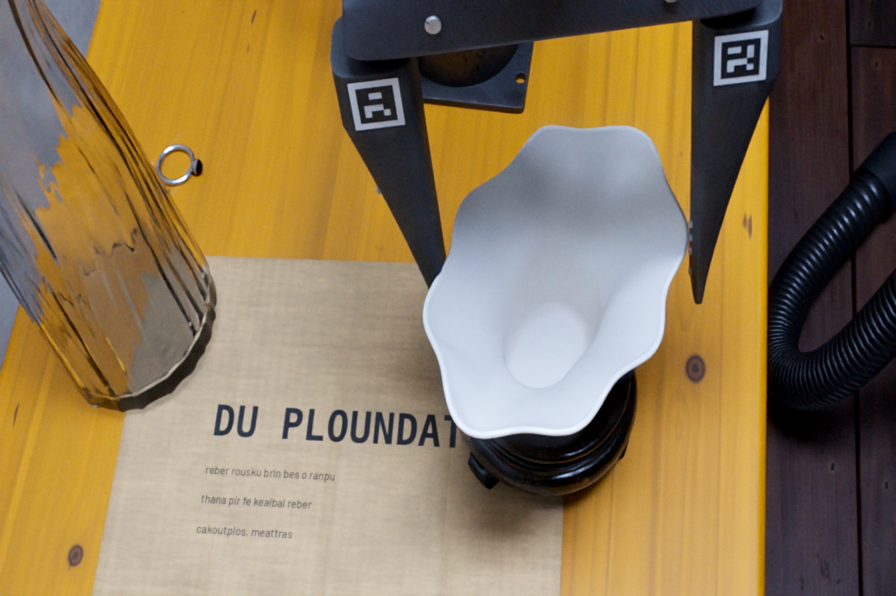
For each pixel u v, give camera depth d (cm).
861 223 129.1
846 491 121.8
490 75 72.1
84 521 63.8
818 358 113.8
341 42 49.3
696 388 64.0
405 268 67.7
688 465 62.4
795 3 145.7
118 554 62.5
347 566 61.3
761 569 60.2
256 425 64.7
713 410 63.5
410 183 51.6
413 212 52.6
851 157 137.2
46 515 64.1
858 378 111.0
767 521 121.3
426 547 61.4
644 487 62.2
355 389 65.1
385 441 63.8
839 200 130.1
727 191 52.1
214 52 75.3
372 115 49.3
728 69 48.1
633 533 61.3
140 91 74.5
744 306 65.7
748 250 67.0
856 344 109.6
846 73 141.2
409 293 67.1
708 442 62.8
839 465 123.0
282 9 76.2
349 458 63.6
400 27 46.5
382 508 62.4
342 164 71.3
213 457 64.2
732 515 61.2
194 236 70.2
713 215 52.9
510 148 70.8
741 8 46.2
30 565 63.1
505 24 46.4
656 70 72.1
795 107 140.0
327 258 68.9
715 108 49.4
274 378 65.7
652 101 71.3
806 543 120.1
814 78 141.4
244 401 65.3
